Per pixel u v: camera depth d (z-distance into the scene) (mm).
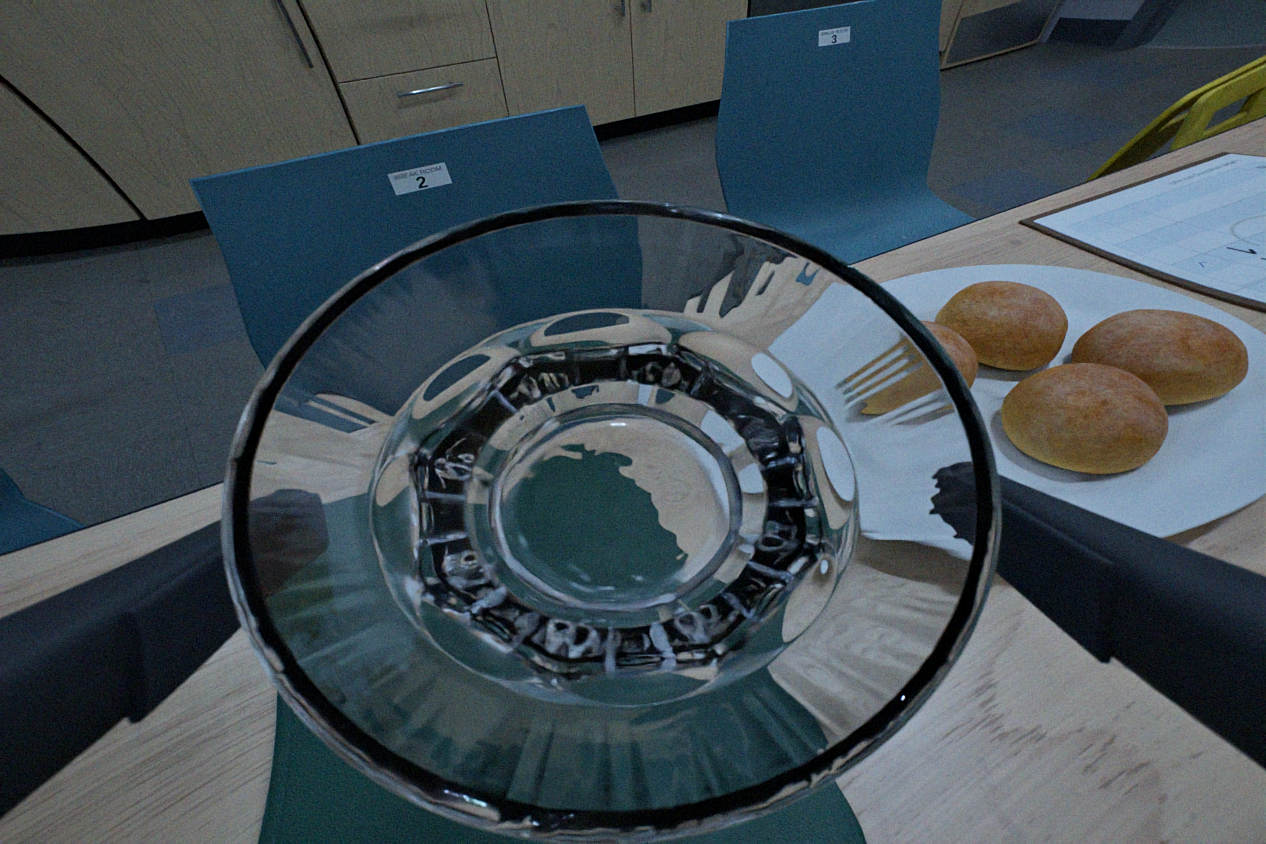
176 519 340
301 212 571
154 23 1657
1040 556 73
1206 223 532
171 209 1901
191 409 1422
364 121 1976
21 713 55
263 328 600
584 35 2122
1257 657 53
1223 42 2961
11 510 651
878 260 514
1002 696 263
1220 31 3060
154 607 63
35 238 1903
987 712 258
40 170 1743
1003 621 286
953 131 2502
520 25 2006
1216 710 57
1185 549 65
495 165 629
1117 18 3067
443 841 231
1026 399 344
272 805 242
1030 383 349
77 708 59
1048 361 395
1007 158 2301
